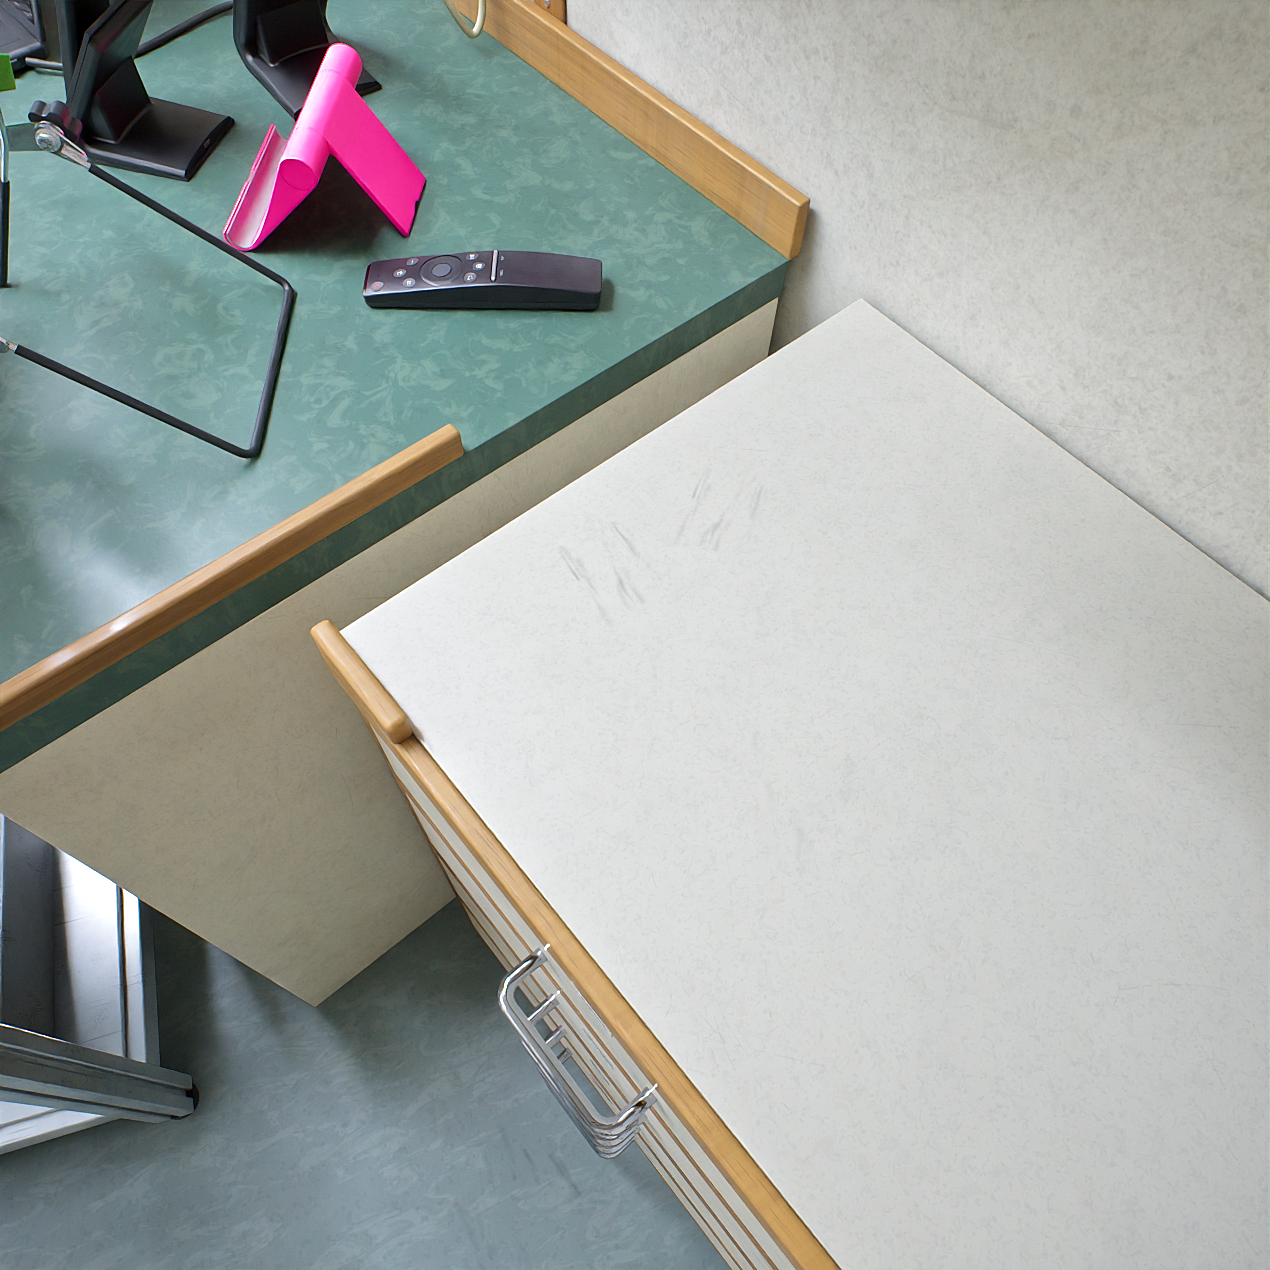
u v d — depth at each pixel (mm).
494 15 823
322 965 1072
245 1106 1100
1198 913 481
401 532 626
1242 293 490
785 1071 441
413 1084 1115
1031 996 460
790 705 532
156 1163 1070
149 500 590
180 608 539
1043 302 584
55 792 576
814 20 597
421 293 663
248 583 563
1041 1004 458
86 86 686
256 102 788
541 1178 1072
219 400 630
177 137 744
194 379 639
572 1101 541
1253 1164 427
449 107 791
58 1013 1004
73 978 1022
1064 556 585
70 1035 994
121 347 651
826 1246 408
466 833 493
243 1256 1030
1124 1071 444
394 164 711
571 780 507
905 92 576
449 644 546
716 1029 449
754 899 479
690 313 680
